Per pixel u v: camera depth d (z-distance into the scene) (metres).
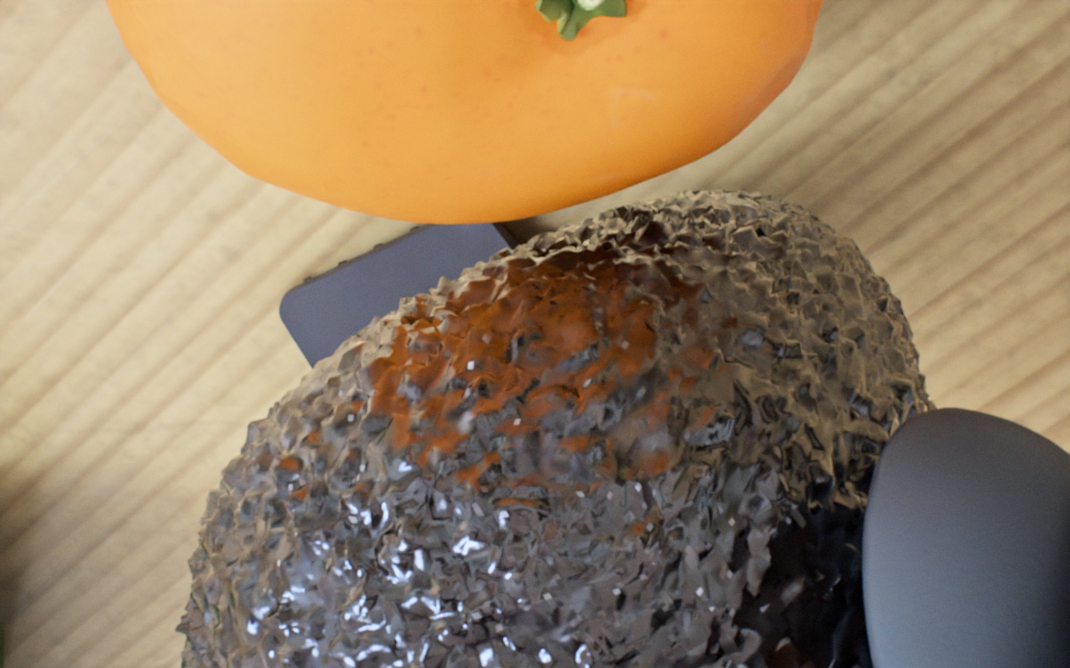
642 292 0.156
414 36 0.136
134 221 0.213
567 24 0.141
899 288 0.229
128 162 0.206
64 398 0.234
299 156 0.147
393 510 0.140
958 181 0.216
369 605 0.140
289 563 0.145
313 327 0.221
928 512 0.131
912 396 0.166
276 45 0.136
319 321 0.220
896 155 0.212
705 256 0.166
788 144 0.210
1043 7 0.198
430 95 0.141
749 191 0.215
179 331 0.226
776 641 0.138
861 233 0.221
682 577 0.137
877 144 0.211
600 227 0.177
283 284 0.222
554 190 0.154
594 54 0.143
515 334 0.148
